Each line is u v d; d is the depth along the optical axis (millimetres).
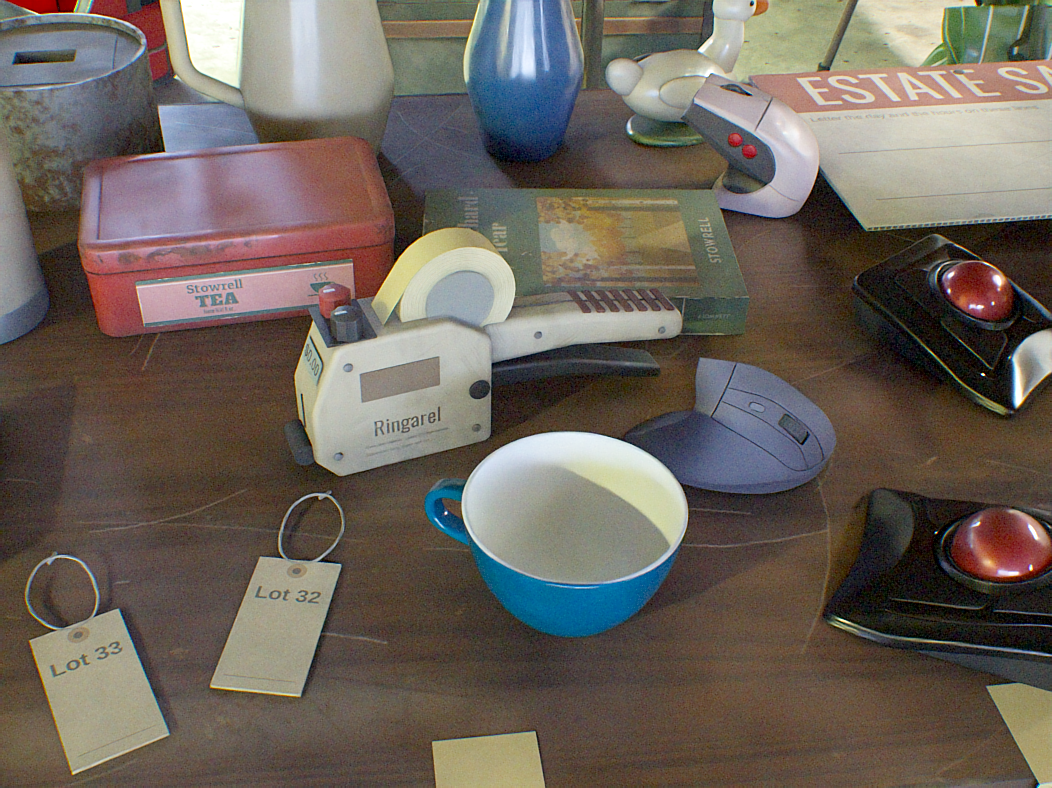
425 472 700
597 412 748
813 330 824
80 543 649
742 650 600
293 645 594
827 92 1082
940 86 1098
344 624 608
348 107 932
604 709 570
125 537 653
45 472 693
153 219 787
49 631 600
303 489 686
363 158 860
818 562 650
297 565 637
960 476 708
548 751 551
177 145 1021
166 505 674
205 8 3290
